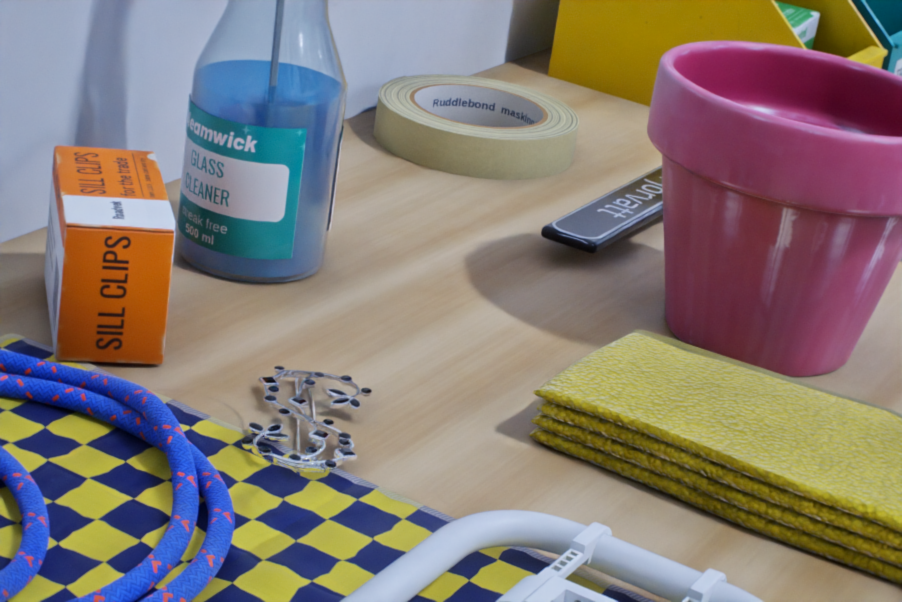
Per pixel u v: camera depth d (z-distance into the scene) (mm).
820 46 1257
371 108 1122
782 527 700
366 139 1067
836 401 762
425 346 820
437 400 773
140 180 781
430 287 882
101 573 616
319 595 621
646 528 699
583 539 640
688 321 851
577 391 739
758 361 838
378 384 779
